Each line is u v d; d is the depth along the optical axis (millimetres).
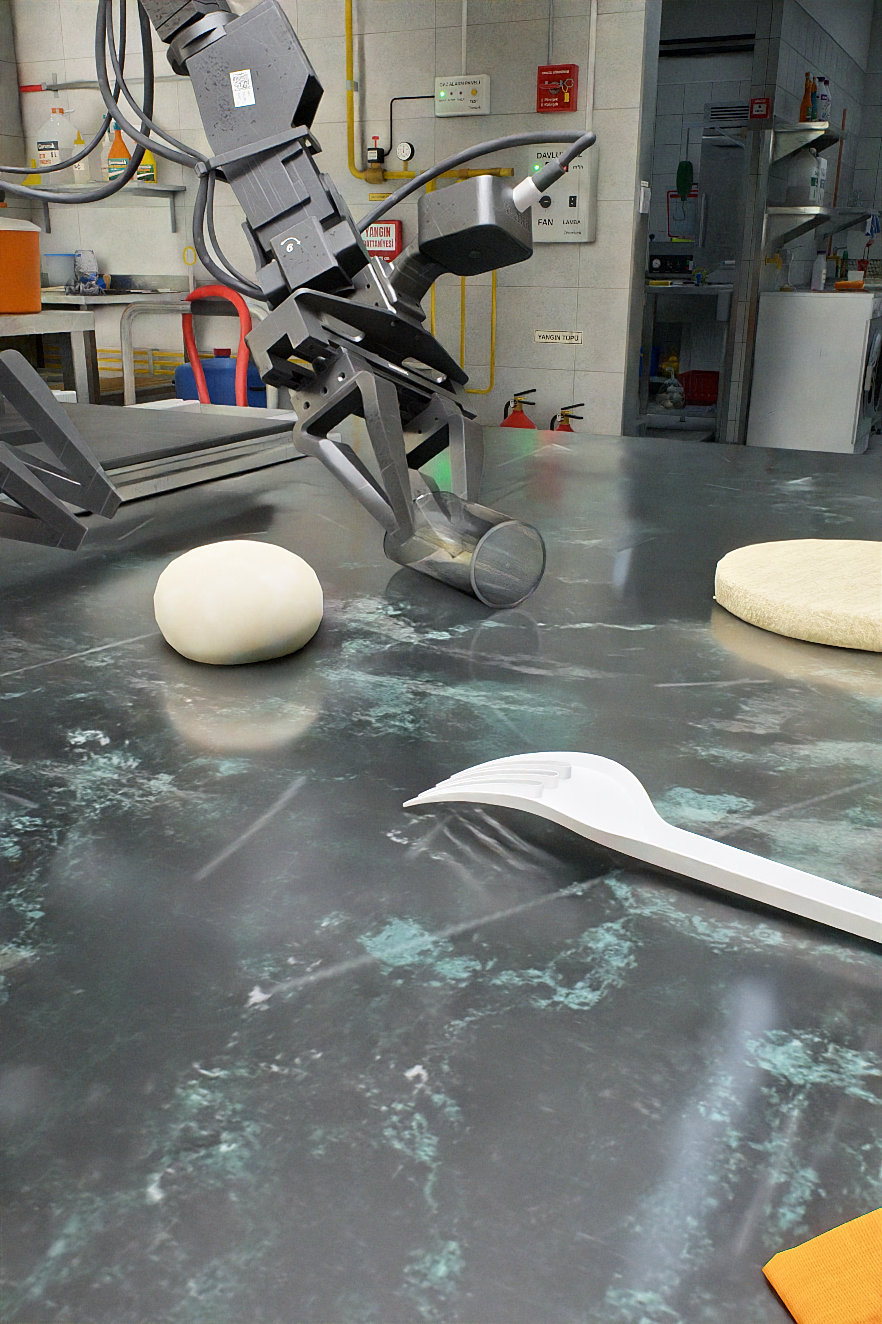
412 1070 228
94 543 640
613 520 706
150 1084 223
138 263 5143
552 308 4366
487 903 287
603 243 4211
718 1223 192
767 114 5570
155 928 275
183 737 384
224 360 4636
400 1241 188
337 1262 184
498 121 4251
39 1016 243
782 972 260
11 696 418
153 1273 182
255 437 806
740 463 907
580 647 475
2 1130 211
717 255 7889
